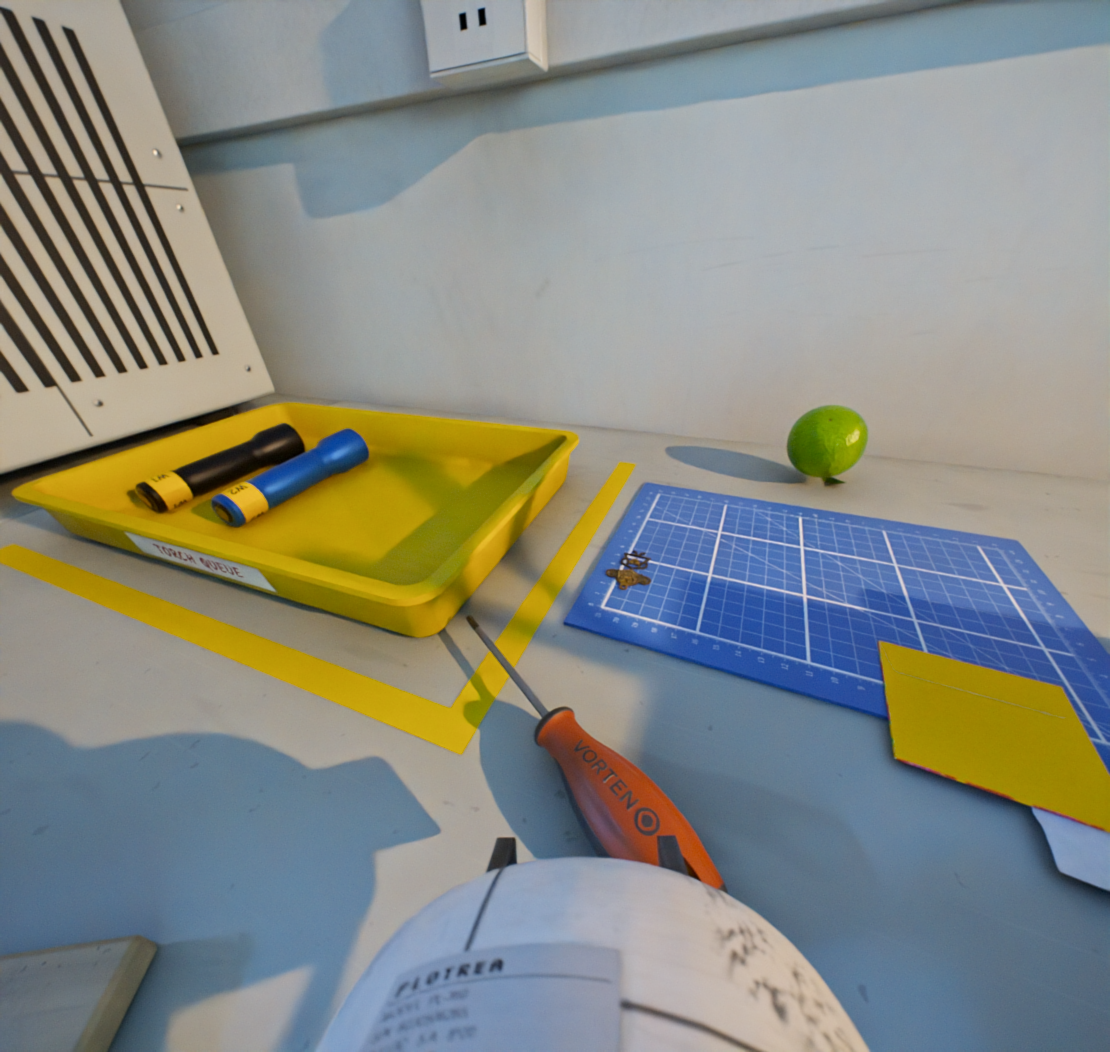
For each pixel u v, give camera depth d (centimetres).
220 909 12.7
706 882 11.1
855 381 38.1
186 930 12.4
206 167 50.8
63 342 36.4
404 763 16.3
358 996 5.4
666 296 40.1
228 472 35.4
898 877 12.9
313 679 19.7
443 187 42.2
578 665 19.9
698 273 38.2
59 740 17.5
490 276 45.2
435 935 5.6
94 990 10.6
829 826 14.1
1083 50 25.2
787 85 30.3
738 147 32.9
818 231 33.7
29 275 34.0
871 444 40.2
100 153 36.1
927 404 37.0
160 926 12.5
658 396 45.3
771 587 23.7
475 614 23.0
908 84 28.3
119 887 13.3
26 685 19.9
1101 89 25.7
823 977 11.2
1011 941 11.7
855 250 33.5
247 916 12.6
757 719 17.4
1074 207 28.4
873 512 30.5
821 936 11.8
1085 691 17.7
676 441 43.0
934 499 31.8
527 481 27.3
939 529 28.0
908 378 36.6
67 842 14.4
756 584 24.0
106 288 38.2
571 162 37.3
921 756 15.5
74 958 11.1
